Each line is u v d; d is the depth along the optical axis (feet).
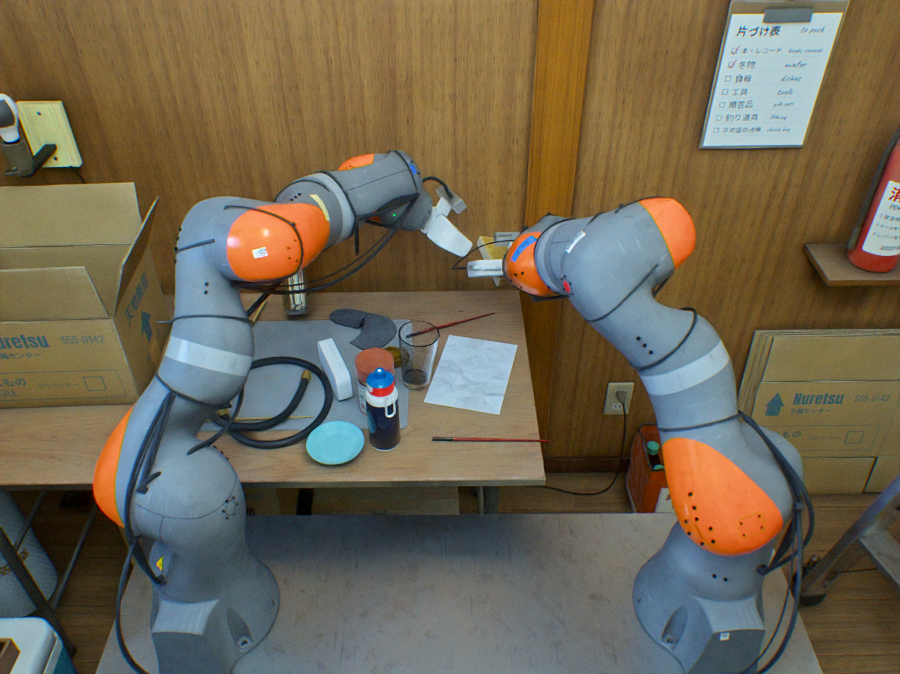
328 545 5.166
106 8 5.197
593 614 4.747
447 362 5.834
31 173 5.338
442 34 5.311
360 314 6.288
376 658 4.546
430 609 4.789
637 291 3.685
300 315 6.314
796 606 3.799
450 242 5.309
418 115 5.685
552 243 4.347
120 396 5.467
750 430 3.980
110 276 5.907
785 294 6.741
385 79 5.512
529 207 6.121
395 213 5.096
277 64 5.441
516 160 5.918
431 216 5.489
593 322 3.813
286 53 5.392
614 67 5.459
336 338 6.059
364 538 5.206
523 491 7.997
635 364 3.889
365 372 5.090
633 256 3.643
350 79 5.511
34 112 5.527
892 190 5.632
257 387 5.632
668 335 3.713
